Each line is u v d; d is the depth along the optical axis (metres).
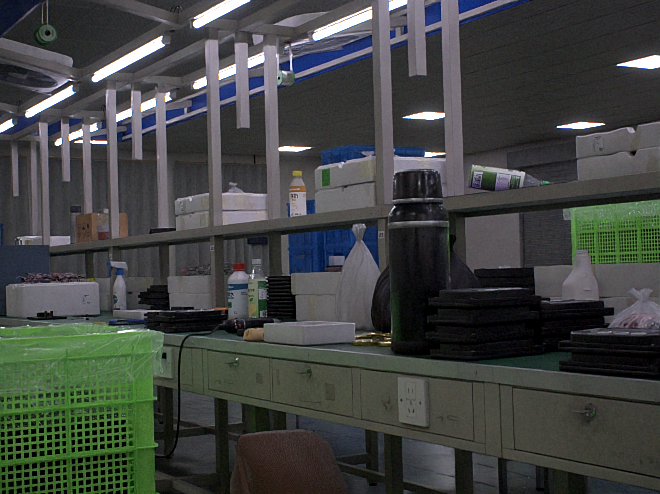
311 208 8.246
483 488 4.341
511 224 19.517
